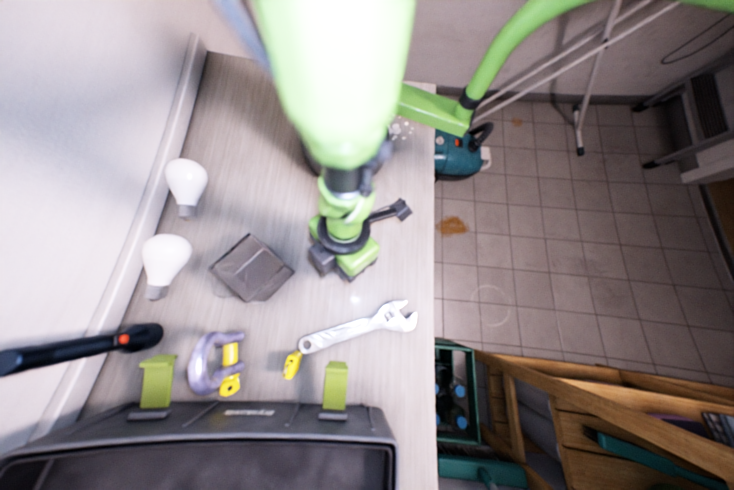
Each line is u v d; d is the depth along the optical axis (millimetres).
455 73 1551
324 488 316
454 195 1494
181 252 403
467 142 1340
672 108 1705
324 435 295
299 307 429
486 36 1359
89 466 313
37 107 316
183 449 318
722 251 1492
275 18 79
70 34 345
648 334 1350
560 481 972
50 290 337
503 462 885
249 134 513
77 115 348
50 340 345
